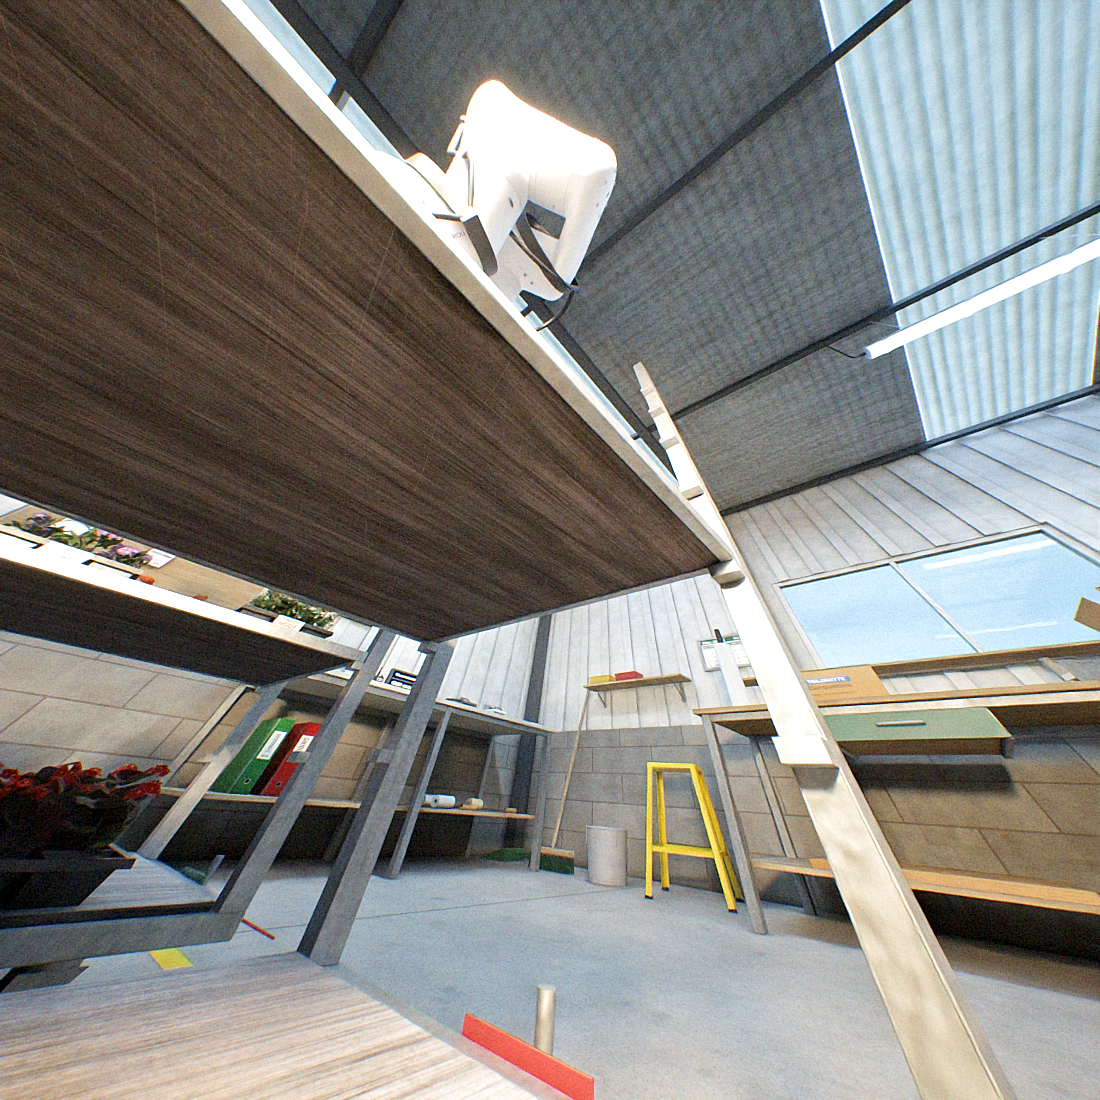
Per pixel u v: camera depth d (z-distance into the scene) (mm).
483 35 1751
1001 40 1613
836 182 1990
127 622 696
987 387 2709
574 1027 611
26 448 331
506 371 241
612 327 2675
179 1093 190
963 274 2174
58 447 327
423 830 2329
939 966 171
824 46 1671
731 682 1973
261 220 185
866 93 1762
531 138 411
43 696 1543
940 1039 158
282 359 245
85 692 1629
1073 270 2159
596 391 3052
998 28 1593
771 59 1716
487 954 876
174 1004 263
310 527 401
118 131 163
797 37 1659
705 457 3440
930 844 1630
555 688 3583
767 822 1991
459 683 3114
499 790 2856
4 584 588
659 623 3421
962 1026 157
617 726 2920
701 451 3396
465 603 528
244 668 916
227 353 244
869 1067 572
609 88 1834
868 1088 524
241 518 396
